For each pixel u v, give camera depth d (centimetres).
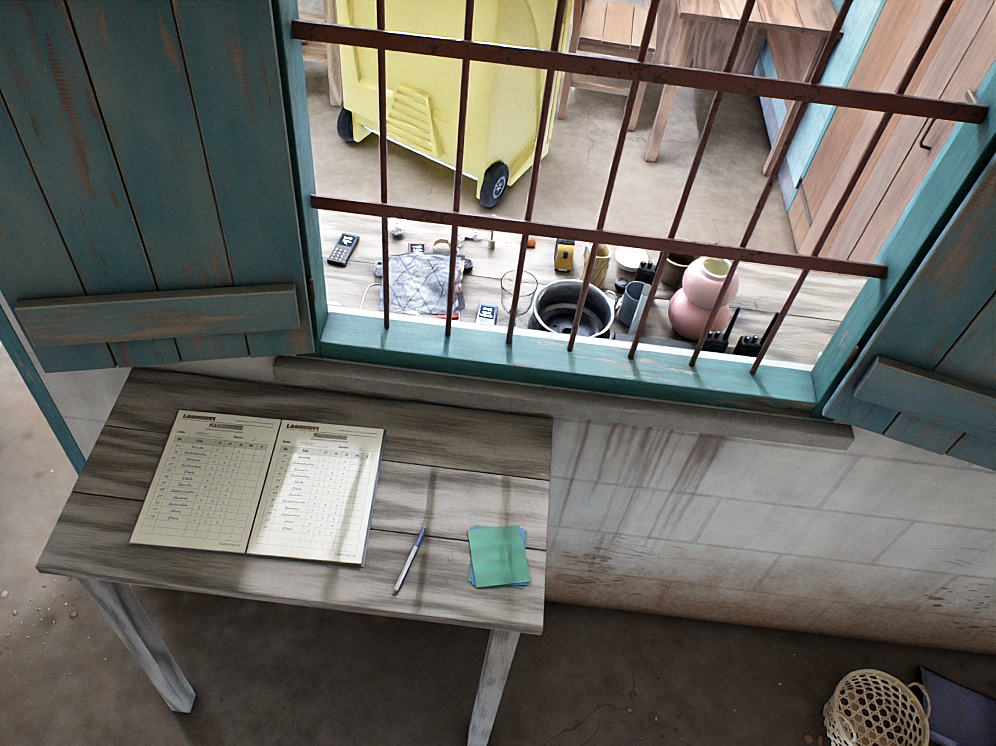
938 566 203.2
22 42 101.7
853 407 152.3
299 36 115.4
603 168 381.8
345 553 145.8
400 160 373.3
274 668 221.5
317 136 380.2
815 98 115.2
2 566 233.8
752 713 223.8
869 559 203.7
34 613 225.8
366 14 321.1
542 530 152.8
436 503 154.8
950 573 205.4
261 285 140.2
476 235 220.2
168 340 147.2
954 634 232.3
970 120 115.5
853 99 114.8
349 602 140.7
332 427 163.2
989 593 211.6
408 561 145.7
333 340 159.9
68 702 211.5
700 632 237.9
